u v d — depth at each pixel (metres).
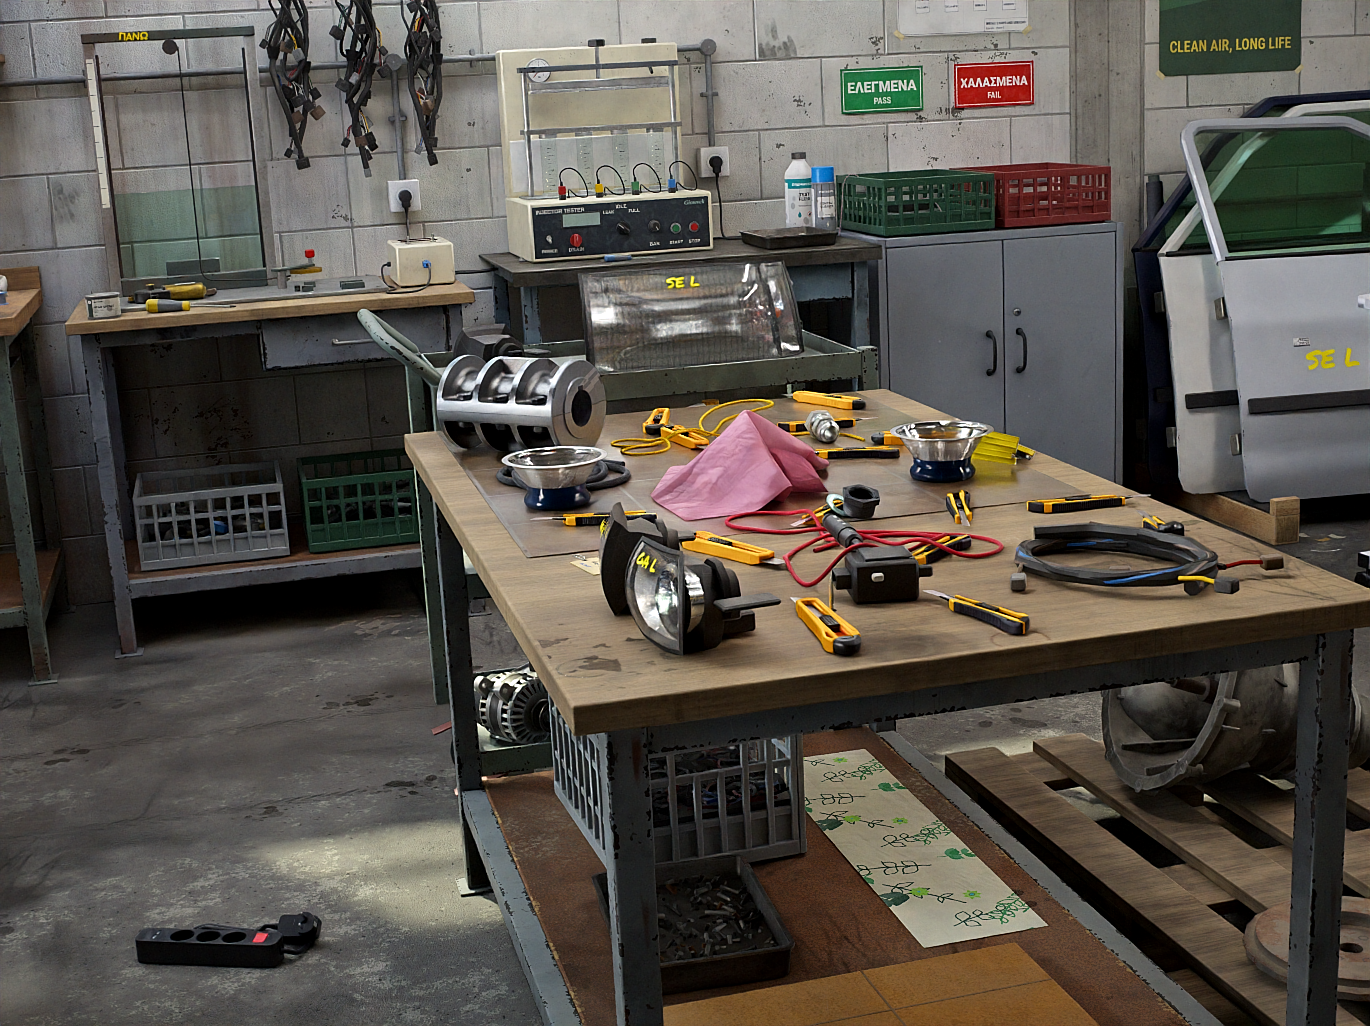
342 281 4.716
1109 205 5.142
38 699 4.278
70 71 4.776
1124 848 2.822
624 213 4.800
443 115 5.047
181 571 4.648
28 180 4.809
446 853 3.291
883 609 1.874
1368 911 2.497
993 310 5.100
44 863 3.329
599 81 4.886
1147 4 5.502
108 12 4.769
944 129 5.425
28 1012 2.771
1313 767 1.889
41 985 2.856
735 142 5.273
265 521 4.697
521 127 4.970
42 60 4.753
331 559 4.692
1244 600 1.839
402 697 4.165
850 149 5.365
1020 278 5.100
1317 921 1.927
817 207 5.044
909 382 5.083
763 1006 2.261
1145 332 5.368
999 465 2.519
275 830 3.433
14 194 4.807
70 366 4.942
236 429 5.090
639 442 2.813
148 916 3.088
